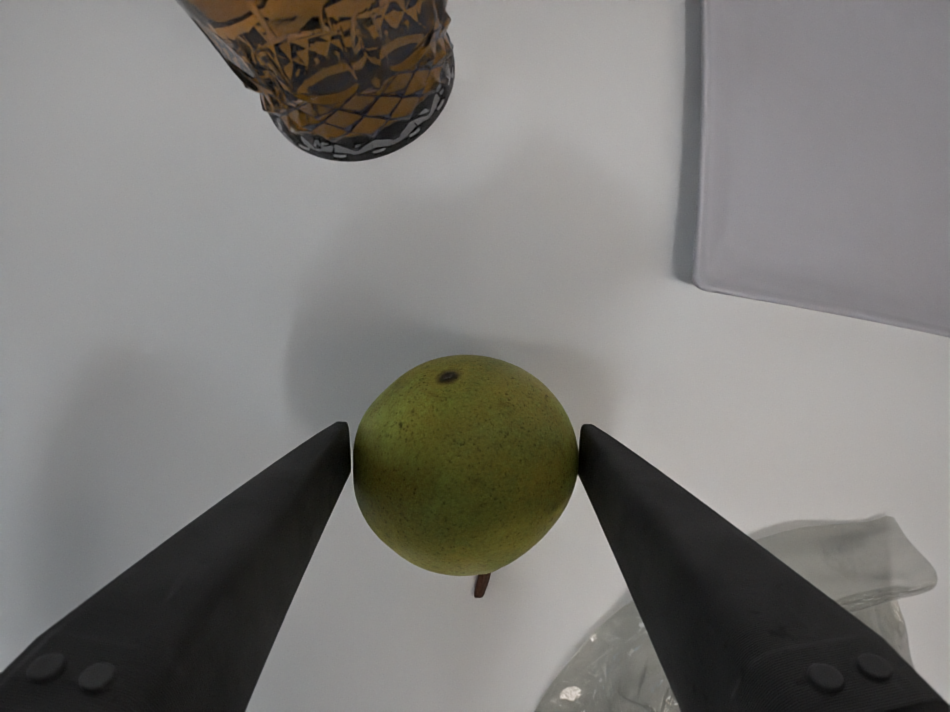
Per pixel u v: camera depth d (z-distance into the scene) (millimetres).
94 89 204
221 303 197
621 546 108
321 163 201
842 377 196
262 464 192
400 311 197
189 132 202
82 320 196
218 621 64
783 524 191
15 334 195
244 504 93
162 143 202
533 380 151
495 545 127
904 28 202
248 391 194
